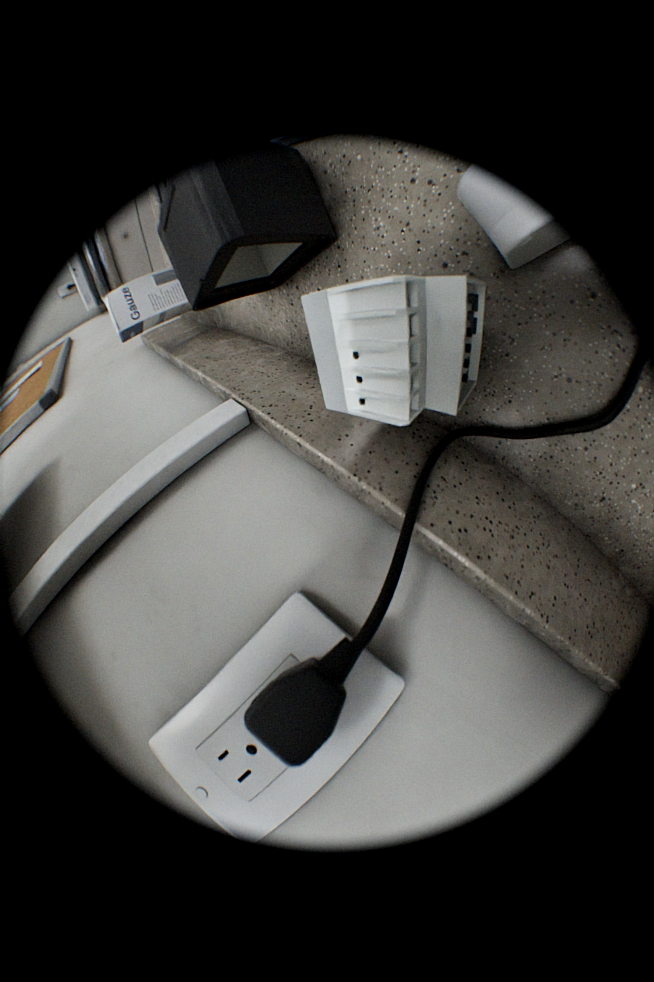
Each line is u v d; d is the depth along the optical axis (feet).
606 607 0.261
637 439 0.192
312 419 0.494
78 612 0.275
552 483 0.379
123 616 0.295
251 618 0.329
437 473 0.428
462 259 0.250
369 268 0.364
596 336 0.177
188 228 0.216
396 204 0.234
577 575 0.307
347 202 0.270
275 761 0.188
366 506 0.455
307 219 0.271
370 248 0.329
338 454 0.440
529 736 0.200
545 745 0.181
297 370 0.618
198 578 0.355
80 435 0.554
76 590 0.297
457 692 0.268
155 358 0.857
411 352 0.239
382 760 0.213
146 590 0.329
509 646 0.302
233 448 0.525
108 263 1.491
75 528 0.315
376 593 0.363
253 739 0.203
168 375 0.744
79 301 2.104
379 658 0.305
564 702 0.220
